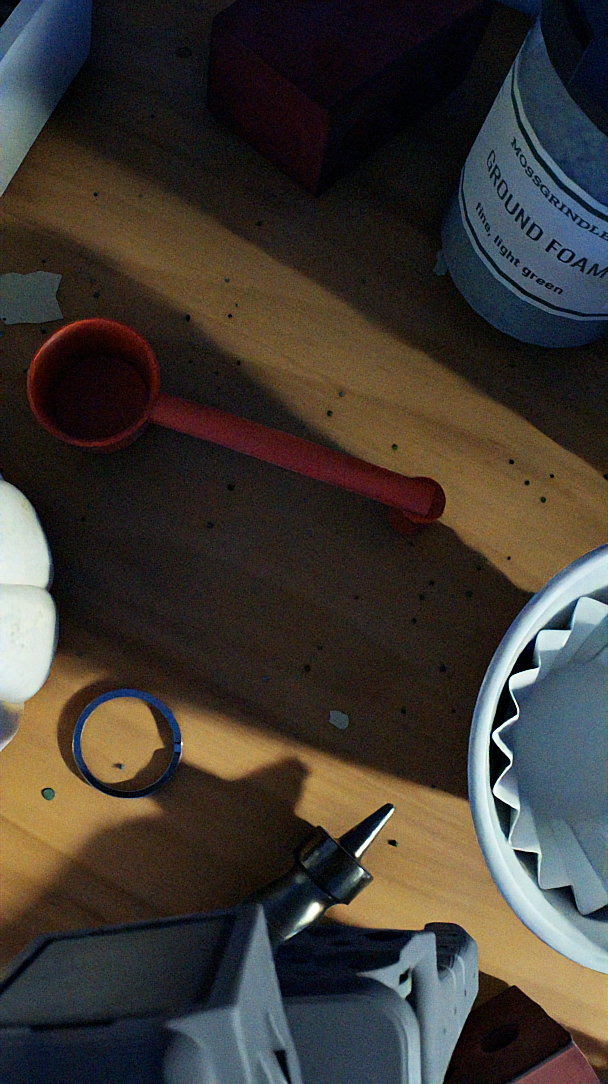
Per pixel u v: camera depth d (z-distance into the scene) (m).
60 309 0.288
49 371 0.271
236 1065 0.077
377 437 0.291
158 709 0.273
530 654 0.246
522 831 0.232
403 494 0.263
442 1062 0.149
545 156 0.210
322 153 0.270
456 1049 0.250
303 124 0.264
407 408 0.293
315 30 0.252
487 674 0.207
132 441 0.278
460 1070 0.237
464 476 0.291
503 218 0.244
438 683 0.282
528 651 0.239
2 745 0.236
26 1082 0.071
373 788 0.277
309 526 0.285
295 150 0.281
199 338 0.290
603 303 0.256
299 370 0.291
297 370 0.291
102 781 0.271
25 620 0.226
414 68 0.264
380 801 0.276
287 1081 0.103
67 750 0.271
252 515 0.284
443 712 0.281
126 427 0.282
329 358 0.293
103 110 0.298
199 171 0.298
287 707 0.278
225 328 0.291
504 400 0.296
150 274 0.292
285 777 0.275
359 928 0.147
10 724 0.233
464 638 0.285
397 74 0.258
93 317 0.264
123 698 0.274
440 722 0.281
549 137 0.223
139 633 0.277
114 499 0.282
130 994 0.085
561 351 0.300
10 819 0.267
